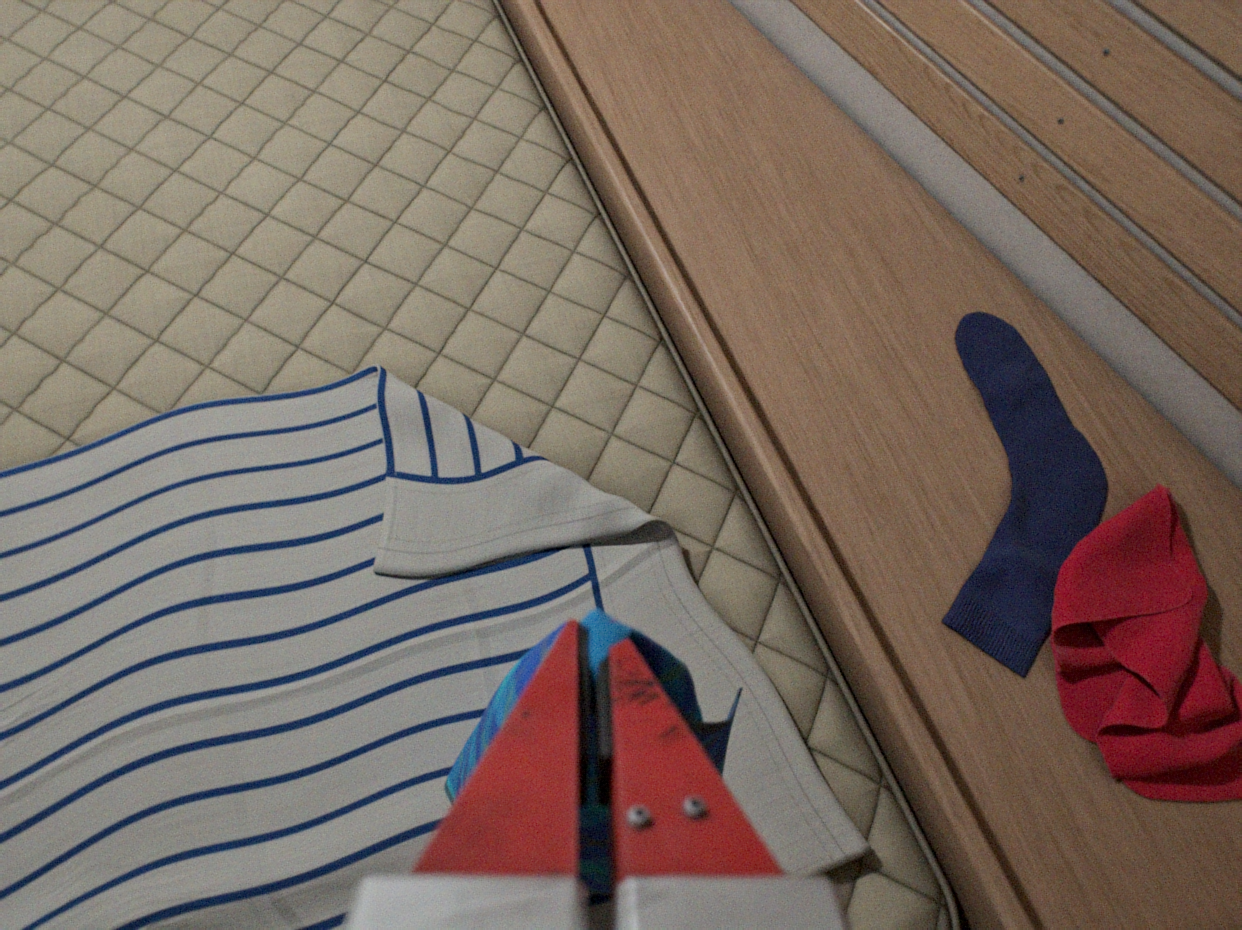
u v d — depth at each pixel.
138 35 0.753
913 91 0.683
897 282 0.676
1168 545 0.568
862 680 0.511
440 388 0.595
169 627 0.501
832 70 0.762
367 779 0.467
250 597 0.512
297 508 0.541
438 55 0.764
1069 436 0.613
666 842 0.100
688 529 0.556
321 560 0.525
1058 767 0.505
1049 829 0.488
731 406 0.577
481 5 0.801
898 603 0.548
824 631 0.545
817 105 0.770
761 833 0.464
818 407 0.616
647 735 0.118
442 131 0.716
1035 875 0.476
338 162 0.692
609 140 0.735
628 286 0.653
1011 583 0.554
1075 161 0.587
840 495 0.583
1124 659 0.526
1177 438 0.620
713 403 0.609
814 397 0.620
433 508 0.542
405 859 0.447
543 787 0.108
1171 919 0.469
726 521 0.561
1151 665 0.513
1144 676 0.508
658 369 0.615
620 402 0.599
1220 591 0.564
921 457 0.601
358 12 0.783
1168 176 0.536
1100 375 0.643
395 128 0.718
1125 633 0.533
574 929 0.086
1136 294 0.596
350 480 0.552
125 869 0.440
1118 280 0.603
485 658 0.502
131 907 0.427
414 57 0.760
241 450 0.558
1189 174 0.531
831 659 0.531
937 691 0.523
